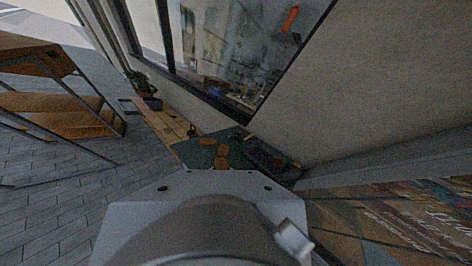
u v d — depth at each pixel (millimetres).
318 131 341
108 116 1071
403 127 228
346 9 205
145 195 57
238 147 417
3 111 348
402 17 175
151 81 1304
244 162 356
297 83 316
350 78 243
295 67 300
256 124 504
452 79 173
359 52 218
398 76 203
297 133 391
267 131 480
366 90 236
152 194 59
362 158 275
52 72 577
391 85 213
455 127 188
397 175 214
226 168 299
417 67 187
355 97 252
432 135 204
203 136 408
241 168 330
